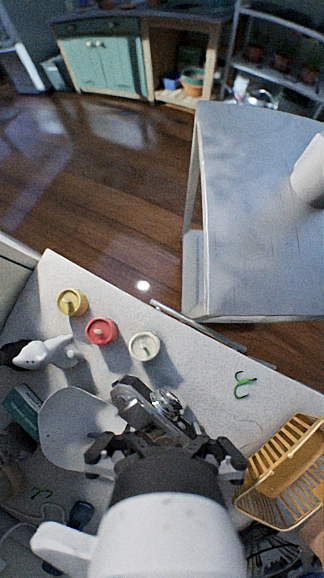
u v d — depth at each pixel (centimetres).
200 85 111.9
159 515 6.7
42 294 31.8
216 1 56.4
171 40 96.0
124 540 5.4
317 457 24.8
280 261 30.3
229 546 5.1
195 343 30.0
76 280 32.0
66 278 32.1
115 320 30.8
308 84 85.2
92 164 134.0
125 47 90.4
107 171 132.3
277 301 29.4
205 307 31.4
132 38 81.9
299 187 30.6
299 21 46.0
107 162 133.6
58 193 131.3
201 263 94.2
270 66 89.4
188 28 67.2
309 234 30.9
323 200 28.9
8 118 152.9
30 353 20.2
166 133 136.5
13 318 31.4
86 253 123.3
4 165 140.0
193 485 9.3
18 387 27.3
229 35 88.4
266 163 33.2
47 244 125.5
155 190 128.3
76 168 134.1
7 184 135.9
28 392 28.2
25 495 25.9
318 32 45.7
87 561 5.8
